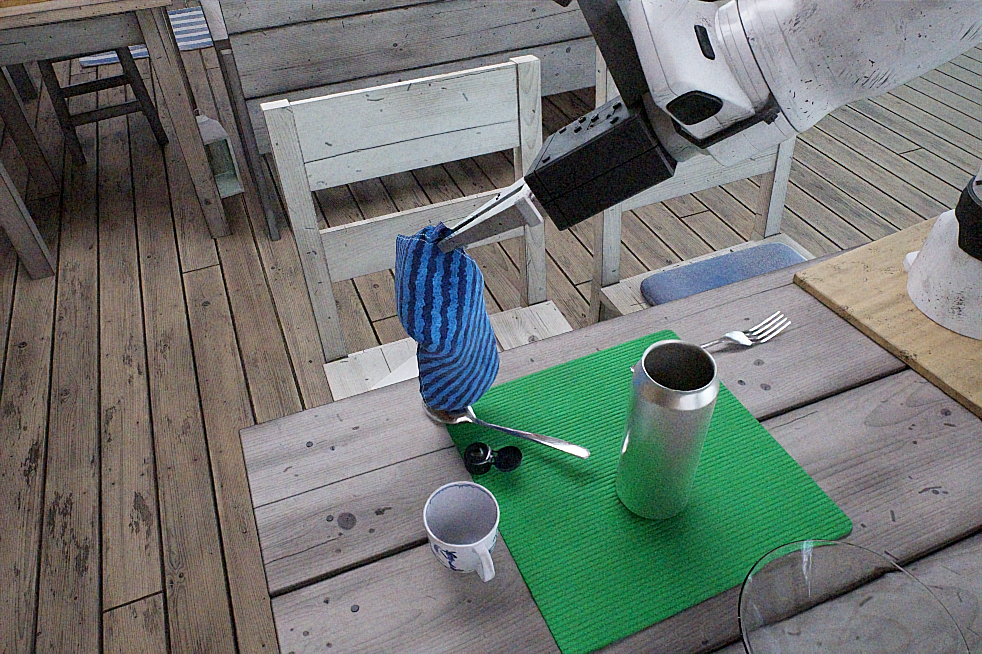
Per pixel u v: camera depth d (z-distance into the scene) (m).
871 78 0.381
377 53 2.063
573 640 0.567
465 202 1.182
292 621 0.589
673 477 0.595
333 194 2.514
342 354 1.247
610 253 1.339
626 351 0.806
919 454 0.696
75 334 2.002
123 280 2.180
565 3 0.412
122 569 1.466
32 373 1.892
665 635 0.572
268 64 1.968
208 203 2.248
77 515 1.564
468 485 0.609
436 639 0.574
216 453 1.680
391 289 2.115
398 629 0.581
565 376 0.779
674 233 2.287
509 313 1.320
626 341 0.824
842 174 2.524
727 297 0.877
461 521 0.633
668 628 0.576
